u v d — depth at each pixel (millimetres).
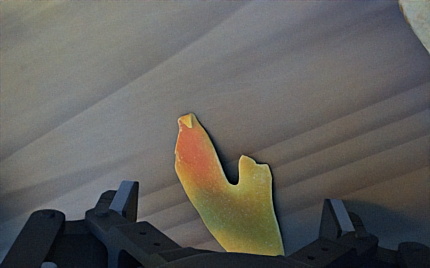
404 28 268
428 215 278
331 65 281
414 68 270
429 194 277
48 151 332
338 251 212
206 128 303
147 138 314
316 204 293
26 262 196
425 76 269
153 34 303
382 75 274
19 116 334
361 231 239
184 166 305
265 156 297
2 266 192
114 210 243
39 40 323
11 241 350
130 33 307
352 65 278
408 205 280
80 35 315
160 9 300
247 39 290
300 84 286
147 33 304
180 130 306
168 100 307
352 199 288
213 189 300
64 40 318
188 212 314
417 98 272
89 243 234
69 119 325
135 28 306
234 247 306
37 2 319
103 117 319
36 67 326
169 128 309
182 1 296
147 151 315
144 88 309
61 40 319
